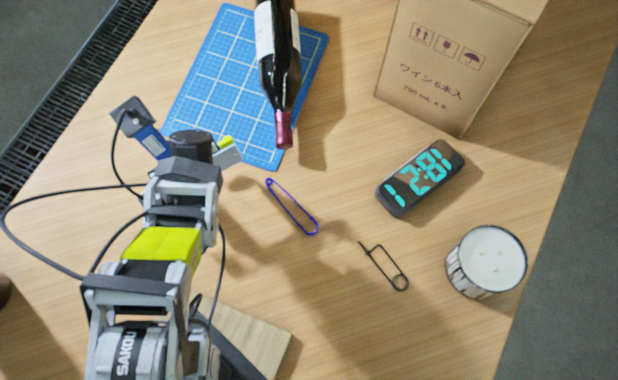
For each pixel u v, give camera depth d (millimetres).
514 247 839
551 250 1819
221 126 985
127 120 724
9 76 2016
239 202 940
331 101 1008
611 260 1810
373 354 858
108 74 1022
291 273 900
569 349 1714
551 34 1061
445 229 928
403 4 769
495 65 773
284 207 934
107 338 500
